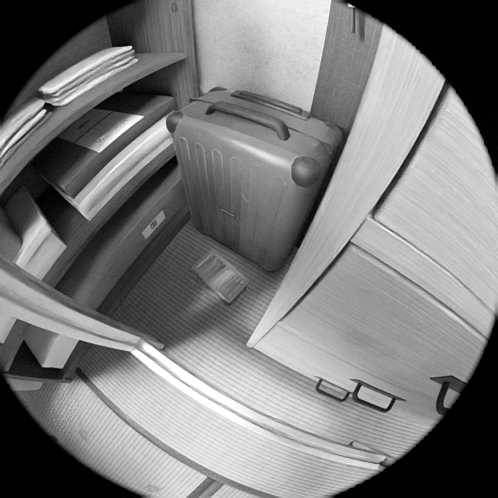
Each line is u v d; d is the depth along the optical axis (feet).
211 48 1.439
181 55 1.315
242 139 1.289
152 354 1.532
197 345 2.248
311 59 1.169
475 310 0.213
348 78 1.138
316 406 1.927
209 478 1.514
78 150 1.424
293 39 1.094
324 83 1.275
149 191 2.323
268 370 2.134
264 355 2.208
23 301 0.576
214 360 2.180
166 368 1.517
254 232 1.939
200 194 1.954
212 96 1.544
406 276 0.282
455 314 0.260
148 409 1.890
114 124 1.554
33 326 1.660
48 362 1.561
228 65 1.533
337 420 1.827
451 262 0.206
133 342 1.583
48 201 1.748
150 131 1.743
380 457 1.044
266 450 1.704
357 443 1.543
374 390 0.999
